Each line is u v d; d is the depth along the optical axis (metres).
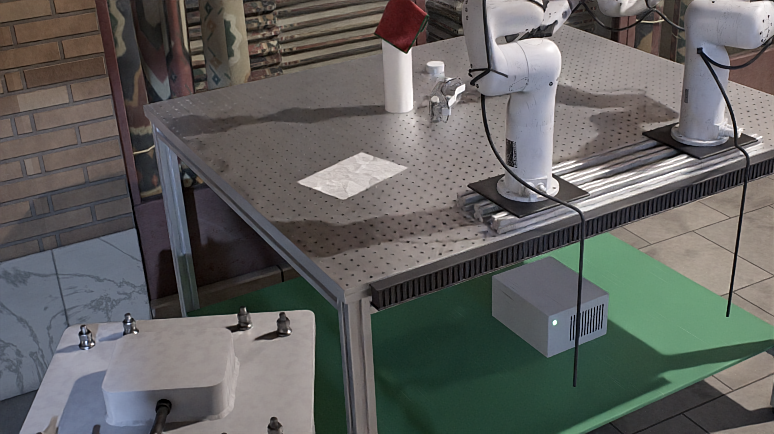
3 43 2.585
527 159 1.937
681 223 3.795
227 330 1.605
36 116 2.699
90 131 2.787
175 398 1.477
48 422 1.503
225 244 3.184
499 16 1.822
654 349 2.656
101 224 2.911
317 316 2.875
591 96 2.588
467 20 1.846
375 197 2.095
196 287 2.912
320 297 2.970
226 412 1.502
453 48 3.014
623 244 3.184
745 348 2.642
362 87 2.728
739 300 3.288
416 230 1.952
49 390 1.577
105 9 2.716
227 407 1.508
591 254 3.134
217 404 1.489
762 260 3.518
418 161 2.256
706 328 2.735
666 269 3.031
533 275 2.772
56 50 2.657
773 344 2.655
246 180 2.202
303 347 1.656
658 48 4.503
